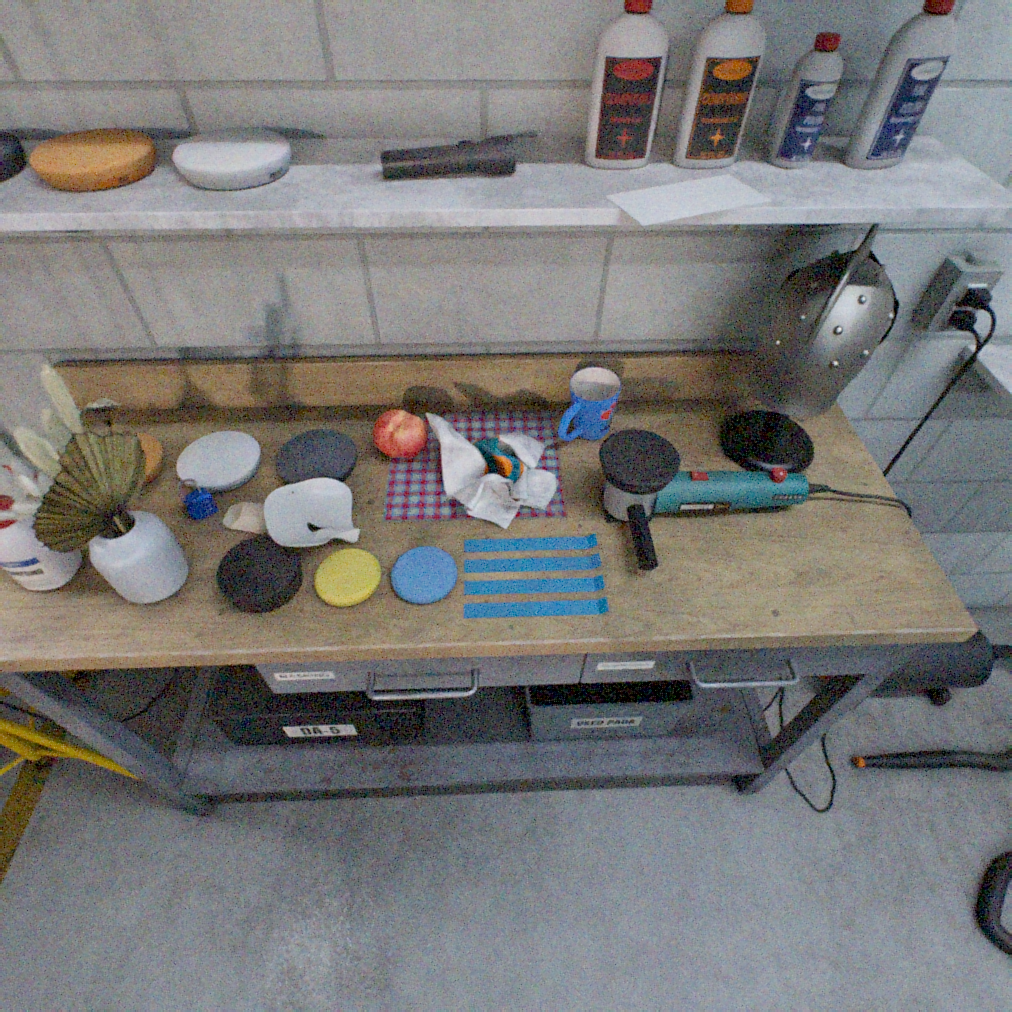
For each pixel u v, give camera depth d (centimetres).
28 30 74.5
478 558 94.0
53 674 98.5
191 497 96.1
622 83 70.2
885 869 146.0
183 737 145.4
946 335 113.9
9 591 89.5
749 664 95.4
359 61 78.2
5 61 76.7
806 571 92.9
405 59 78.2
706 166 77.4
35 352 109.2
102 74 78.2
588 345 112.7
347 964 133.3
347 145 82.4
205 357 111.5
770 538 97.1
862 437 133.6
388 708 132.3
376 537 96.6
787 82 81.7
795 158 76.9
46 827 150.6
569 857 147.1
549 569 92.6
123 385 111.9
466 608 88.0
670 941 136.4
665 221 71.3
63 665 84.3
